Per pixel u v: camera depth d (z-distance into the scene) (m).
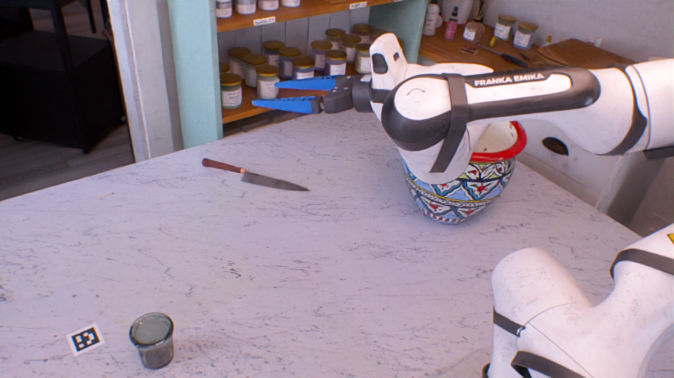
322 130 1.681
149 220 1.265
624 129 0.604
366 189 1.438
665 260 0.573
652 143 0.616
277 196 1.381
